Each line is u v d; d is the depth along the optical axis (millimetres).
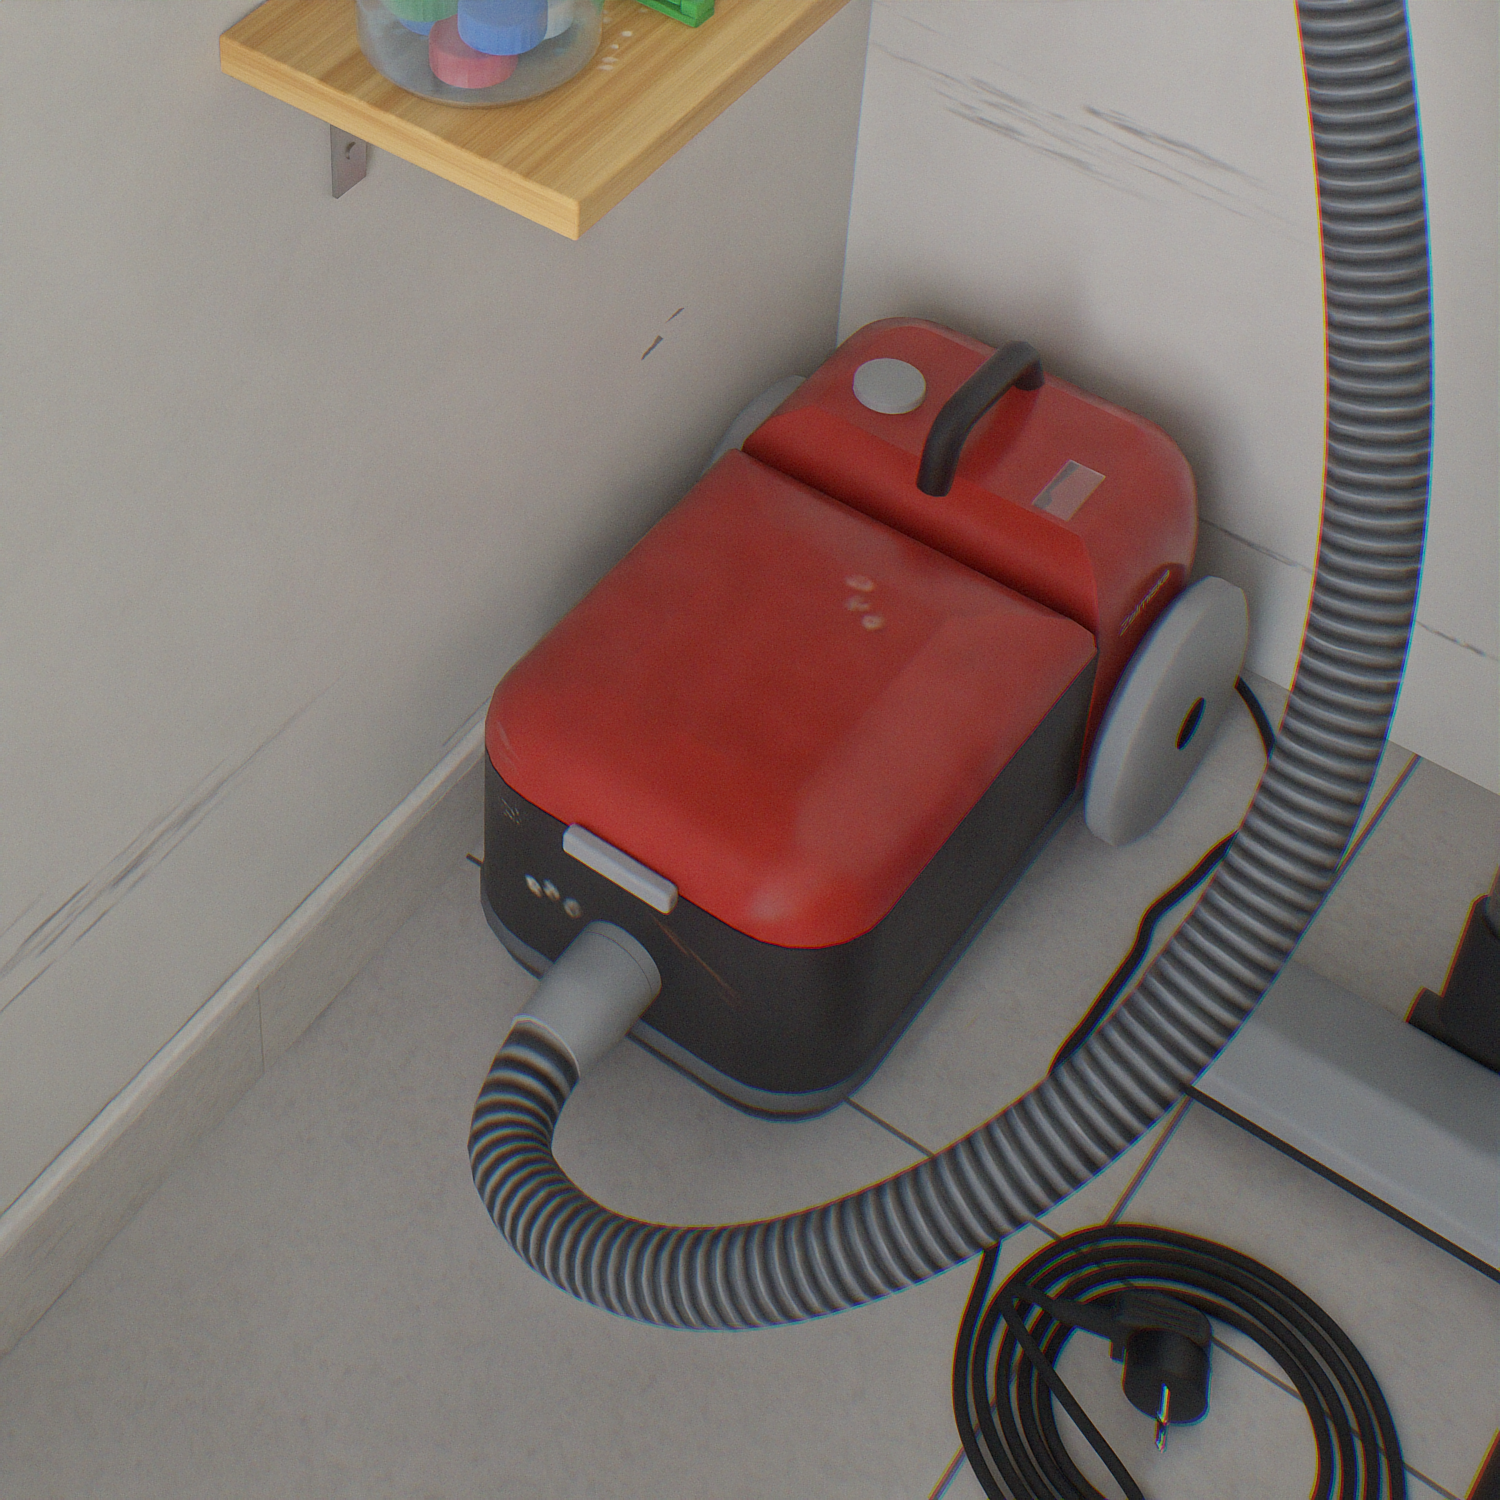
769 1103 1389
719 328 1601
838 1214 1187
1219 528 1626
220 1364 1354
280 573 1310
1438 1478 1307
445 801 1523
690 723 1382
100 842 1271
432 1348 1357
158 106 1097
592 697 1397
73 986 1300
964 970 1509
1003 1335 1352
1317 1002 1446
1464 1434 1322
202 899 1367
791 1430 1324
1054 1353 1344
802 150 1600
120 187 1097
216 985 1412
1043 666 1422
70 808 1240
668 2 1111
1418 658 1581
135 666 1239
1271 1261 1384
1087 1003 1493
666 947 1374
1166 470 1513
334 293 1254
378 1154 1434
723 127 1507
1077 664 1441
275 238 1199
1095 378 1629
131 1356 1358
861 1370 1345
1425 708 1596
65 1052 1317
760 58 1097
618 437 1549
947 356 1579
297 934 1441
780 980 1337
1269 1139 1415
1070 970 1509
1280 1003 1443
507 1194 1292
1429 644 1572
